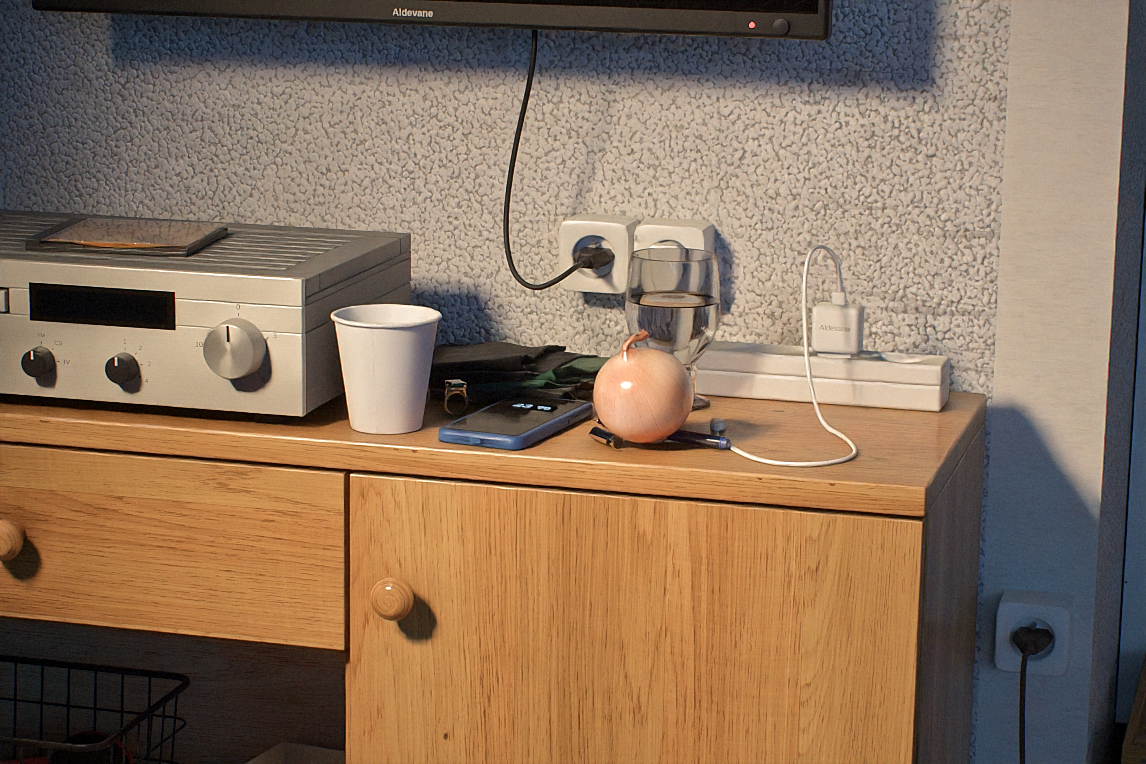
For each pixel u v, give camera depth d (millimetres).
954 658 2320
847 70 2435
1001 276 2434
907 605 2100
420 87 2545
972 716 2521
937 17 2405
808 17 2297
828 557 2109
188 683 2588
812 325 2364
